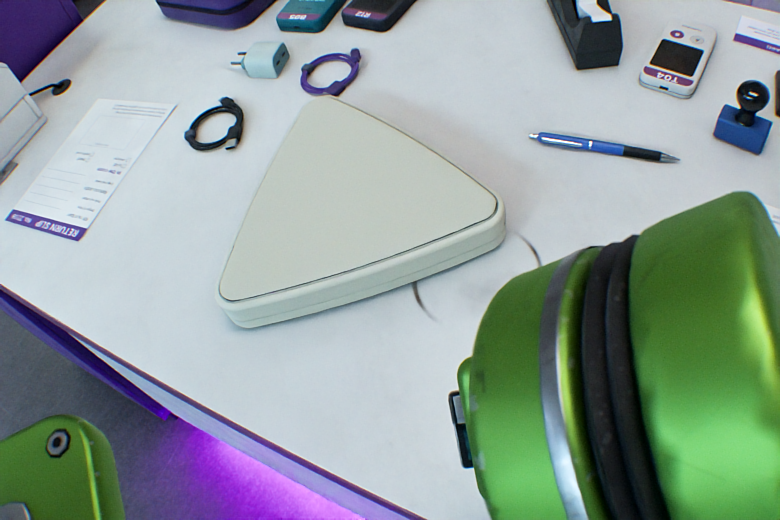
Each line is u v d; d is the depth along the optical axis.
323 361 0.474
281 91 0.677
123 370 1.070
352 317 0.491
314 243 0.488
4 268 0.617
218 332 0.510
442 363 0.453
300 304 0.480
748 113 0.475
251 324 0.493
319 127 0.566
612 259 0.090
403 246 0.469
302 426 0.447
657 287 0.072
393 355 0.465
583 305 0.085
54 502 0.087
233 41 0.763
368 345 0.474
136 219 0.610
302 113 0.583
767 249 0.073
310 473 0.871
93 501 0.086
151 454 1.465
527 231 0.503
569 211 0.506
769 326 0.060
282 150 0.559
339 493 0.932
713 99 0.545
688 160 0.510
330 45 0.709
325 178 0.526
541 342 0.081
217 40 0.773
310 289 0.468
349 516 1.290
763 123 0.484
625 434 0.069
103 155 0.686
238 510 1.343
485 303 0.474
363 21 0.702
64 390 1.629
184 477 1.414
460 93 0.615
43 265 0.604
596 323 0.079
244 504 1.349
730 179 0.490
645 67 0.565
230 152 0.636
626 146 0.521
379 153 0.530
